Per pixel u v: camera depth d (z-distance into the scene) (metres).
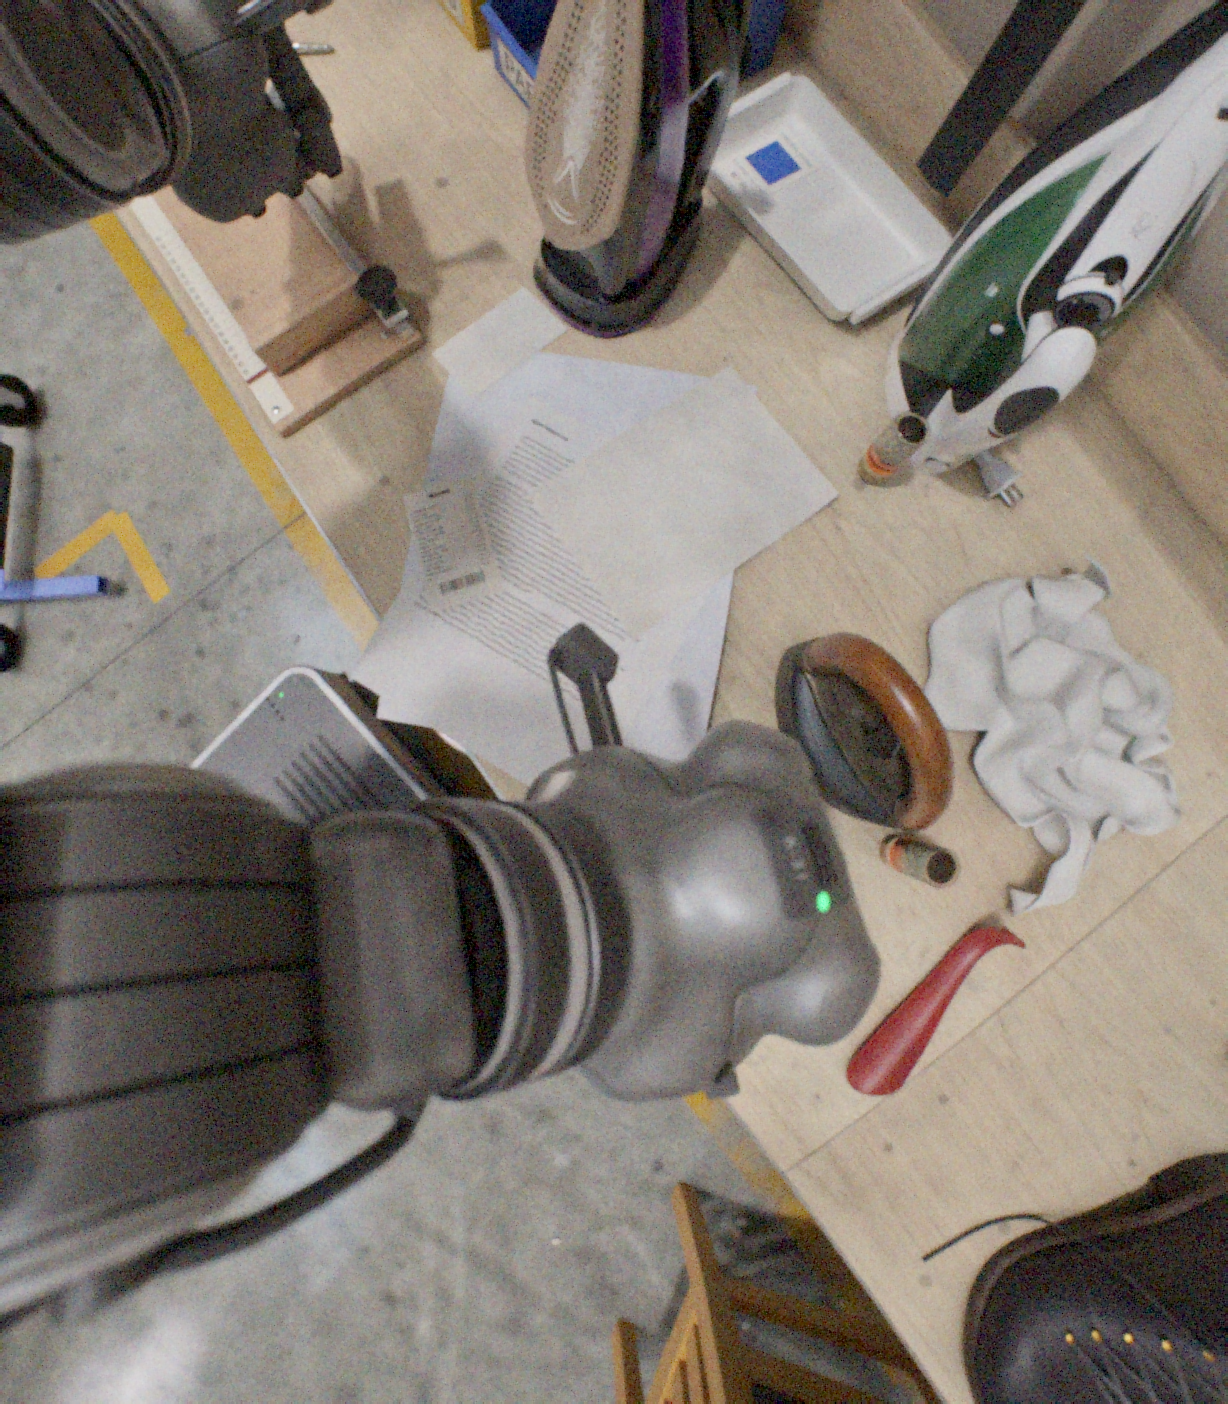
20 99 0.229
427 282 0.573
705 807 0.208
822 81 0.593
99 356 1.521
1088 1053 0.511
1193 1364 0.421
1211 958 0.518
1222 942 0.519
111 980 0.097
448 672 0.540
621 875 0.194
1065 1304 0.455
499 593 0.545
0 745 1.434
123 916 0.101
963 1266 0.496
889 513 0.552
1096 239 0.338
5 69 0.225
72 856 0.101
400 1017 0.141
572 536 0.549
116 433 1.502
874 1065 0.510
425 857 0.157
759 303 0.570
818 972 0.200
